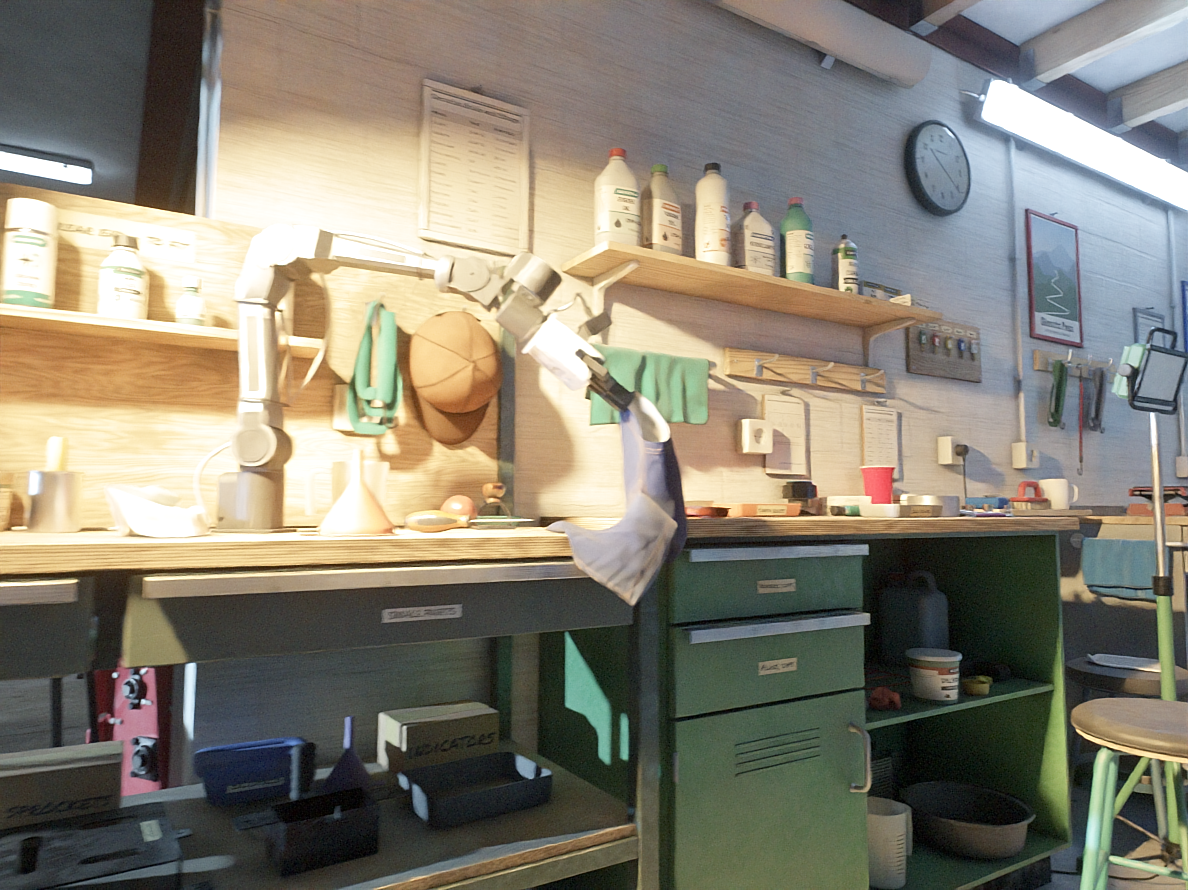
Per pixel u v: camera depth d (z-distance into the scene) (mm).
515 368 1634
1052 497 2479
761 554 1355
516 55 1735
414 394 1509
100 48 2852
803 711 1418
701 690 1300
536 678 1661
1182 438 3278
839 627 1481
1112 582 2439
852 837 1463
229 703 1351
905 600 2120
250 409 1100
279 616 894
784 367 2082
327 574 900
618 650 1410
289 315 1345
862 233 2312
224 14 1420
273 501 1111
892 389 2337
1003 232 2704
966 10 2620
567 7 1814
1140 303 3197
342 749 1444
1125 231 3170
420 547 982
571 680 1545
